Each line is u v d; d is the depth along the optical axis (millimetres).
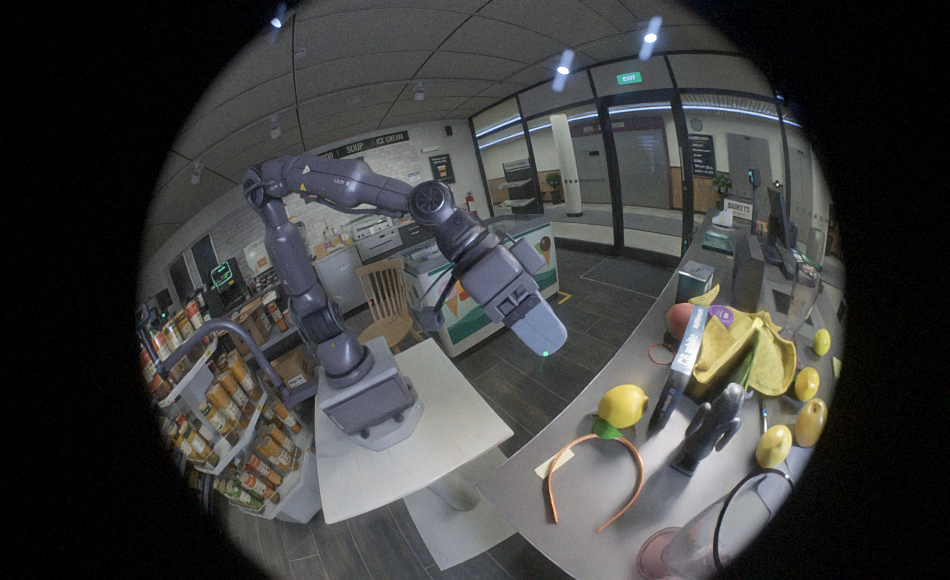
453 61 1569
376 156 3229
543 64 1811
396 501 938
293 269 318
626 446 267
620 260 2928
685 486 176
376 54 1062
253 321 1181
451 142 3915
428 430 519
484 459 1127
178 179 592
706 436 167
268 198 233
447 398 603
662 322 466
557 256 3474
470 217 234
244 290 2076
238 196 1995
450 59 1514
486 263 213
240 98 567
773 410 173
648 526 154
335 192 216
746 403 220
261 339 1234
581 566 139
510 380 1634
